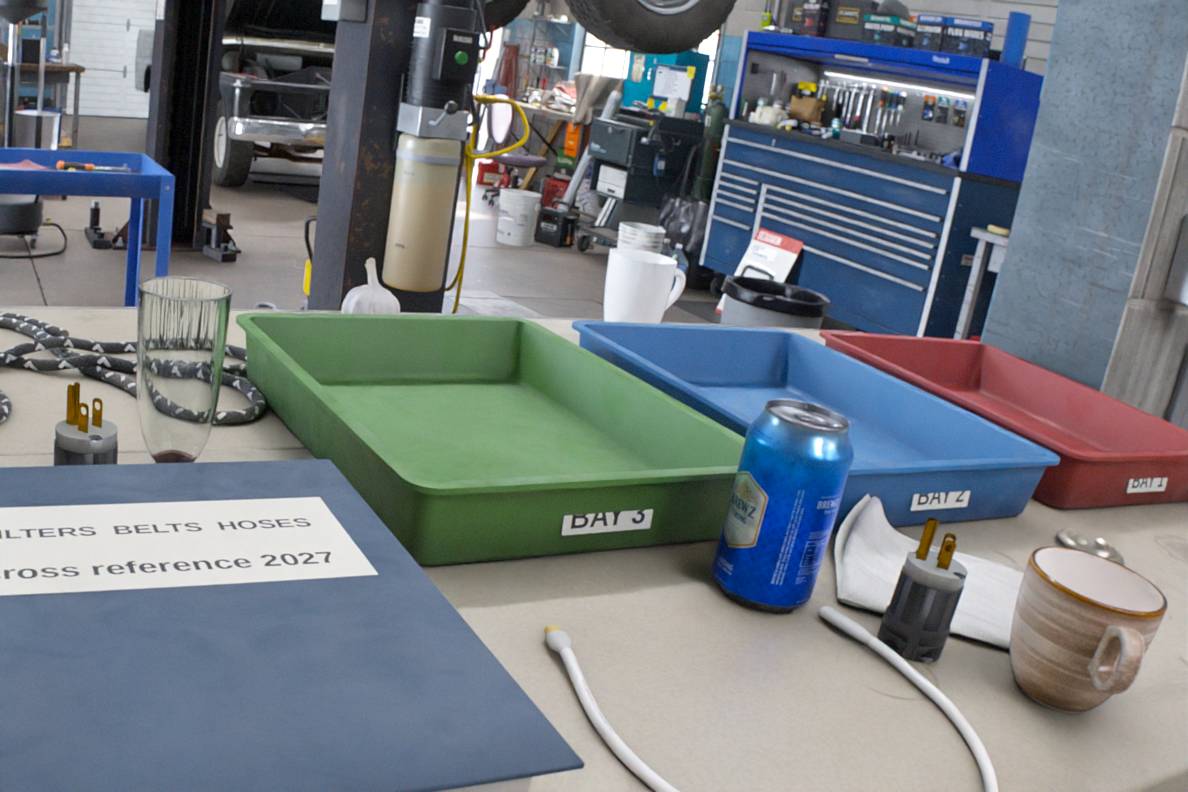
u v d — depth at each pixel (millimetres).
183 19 5922
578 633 599
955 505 798
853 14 5658
